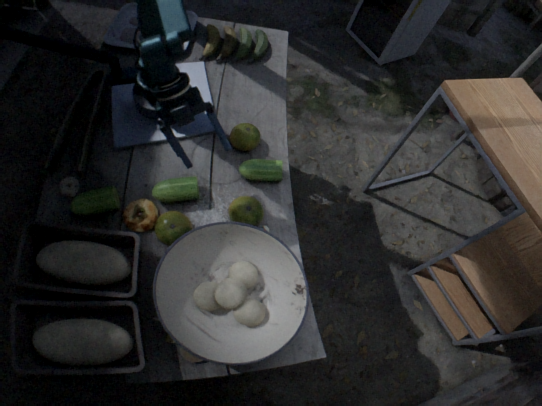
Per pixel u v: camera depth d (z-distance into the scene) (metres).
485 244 1.361
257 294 0.494
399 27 2.313
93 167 0.415
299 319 0.459
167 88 0.410
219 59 0.808
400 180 1.875
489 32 4.265
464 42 3.657
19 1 0.741
